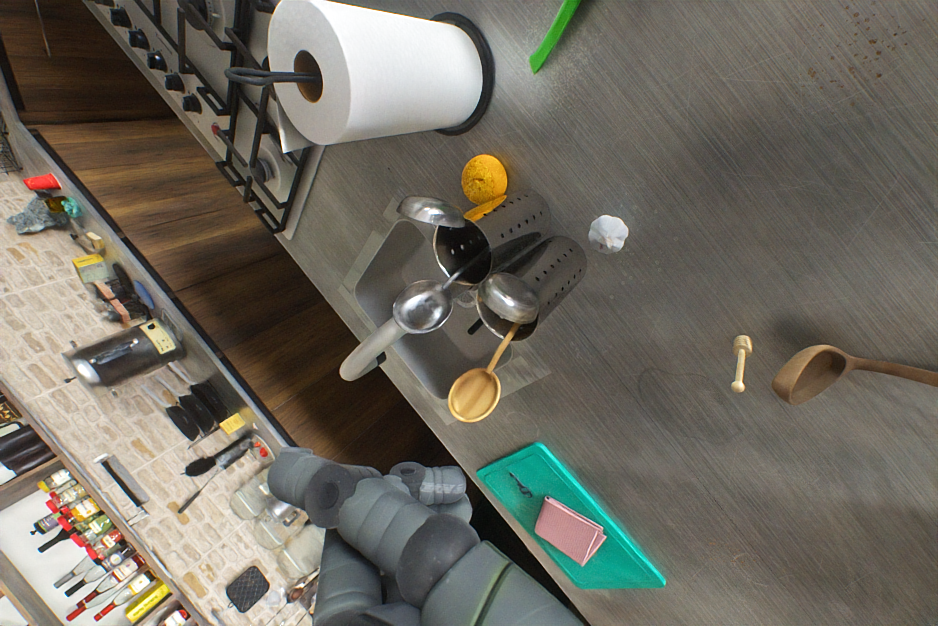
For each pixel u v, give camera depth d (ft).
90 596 5.368
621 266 1.761
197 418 7.349
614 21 1.364
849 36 1.092
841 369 1.415
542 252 1.666
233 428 6.908
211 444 7.538
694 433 1.942
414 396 3.256
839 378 1.428
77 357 6.049
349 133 1.301
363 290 3.100
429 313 1.577
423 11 1.726
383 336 1.568
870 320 1.350
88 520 5.969
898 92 1.090
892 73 1.081
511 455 2.832
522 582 0.275
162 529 6.645
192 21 2.485
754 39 1.195
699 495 2.098
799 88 1.189
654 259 1.665
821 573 1.905
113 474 6.220
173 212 7.199
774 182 1.322
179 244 7.006
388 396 8.026
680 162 1.448
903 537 1.620
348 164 2.436
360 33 1.175
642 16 1.316
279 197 2.994
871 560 1.739
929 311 1.259
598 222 1.619
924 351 1.311
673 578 2.515
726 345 1.659
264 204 3.119
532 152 1.748
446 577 0.274
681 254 1.594
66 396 6.709
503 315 1.144
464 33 1.629
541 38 1.515
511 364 2.436
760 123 1.273
